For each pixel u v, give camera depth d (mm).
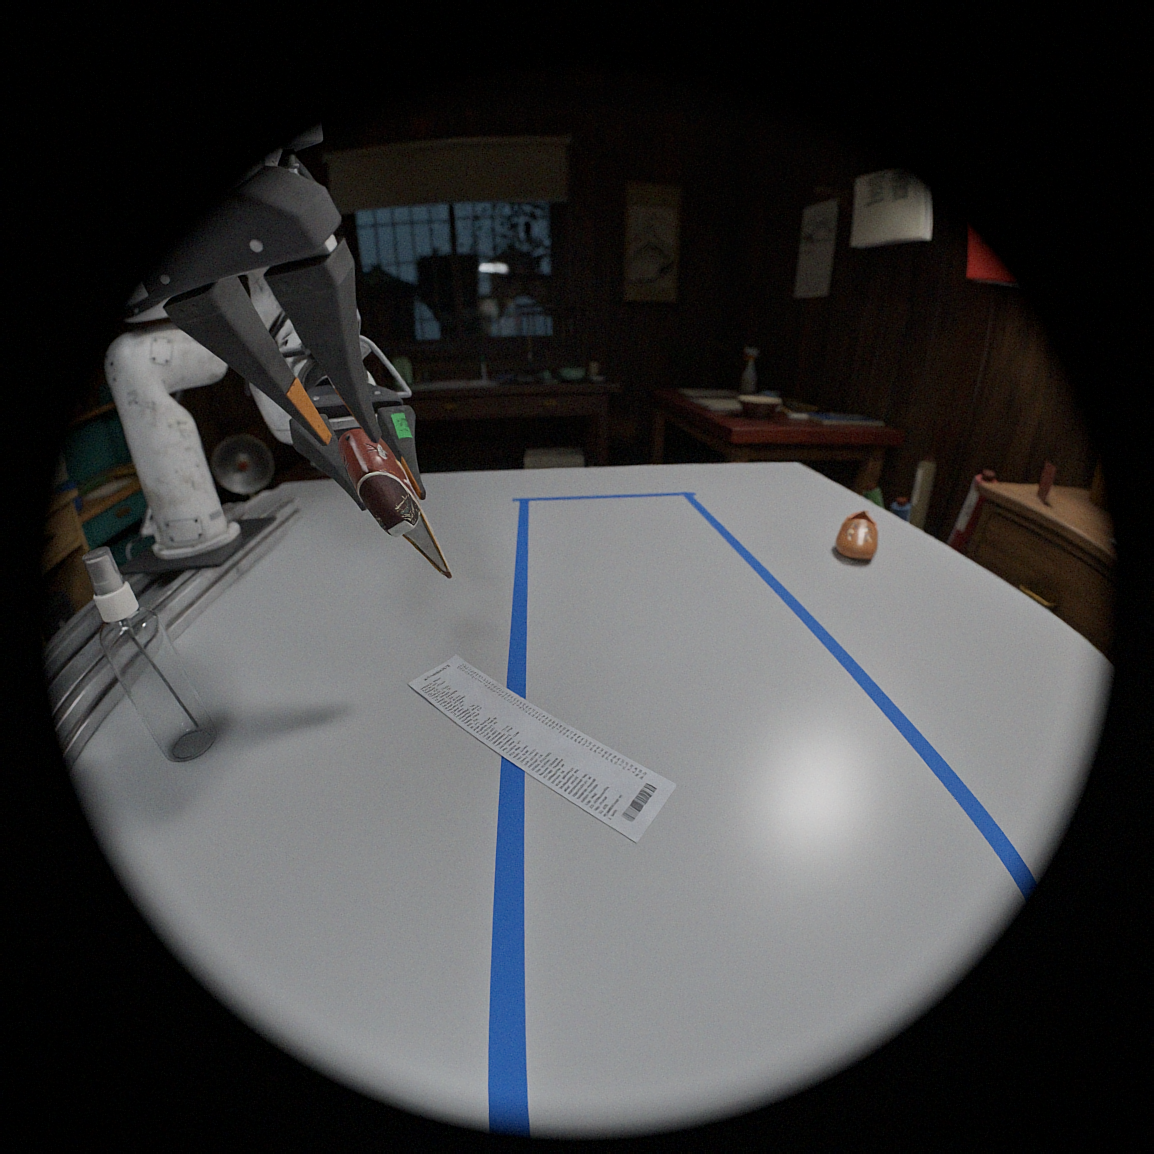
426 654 494
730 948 248
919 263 1400
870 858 290
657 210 2720
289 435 535
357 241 2711
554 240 2811
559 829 319
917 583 623
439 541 756
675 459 3310
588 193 2655
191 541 617
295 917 258
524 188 2573
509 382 2711
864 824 313
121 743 369
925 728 390
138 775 341
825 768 358
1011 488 855
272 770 357
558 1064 200
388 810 330
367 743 386
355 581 639
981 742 370
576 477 1073
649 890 281
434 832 316
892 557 696
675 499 931
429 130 2366
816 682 449
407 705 426
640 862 297
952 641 502
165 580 626
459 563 685
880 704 419
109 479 1764
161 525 597
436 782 353
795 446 1626
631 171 2608
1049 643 491
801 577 639
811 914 261
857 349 1811
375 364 2290
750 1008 219
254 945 240
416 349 3037
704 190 2692
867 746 376
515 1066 198
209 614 565
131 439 534
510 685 450
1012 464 1188
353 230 2675
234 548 632
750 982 231
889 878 276
